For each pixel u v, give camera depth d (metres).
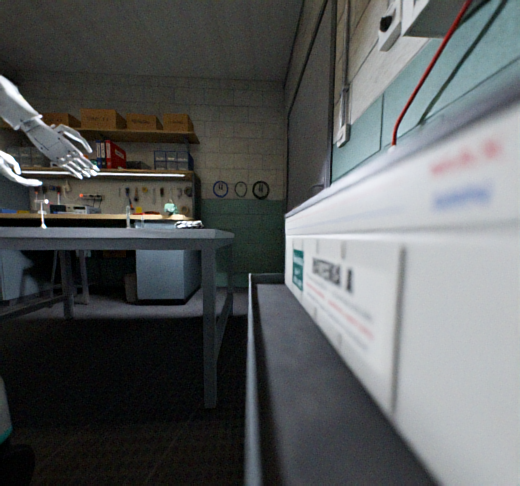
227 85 2.255
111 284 2.366
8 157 0.708
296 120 1.700
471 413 0.087
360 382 0.176
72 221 1.981
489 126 0.081
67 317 1.435
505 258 0.076
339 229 0.215
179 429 0.635
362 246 0.171
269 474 0.107
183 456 0.557
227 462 0.543
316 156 1.190
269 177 2.360
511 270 0.074
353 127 0.768
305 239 0.345
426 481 0.105
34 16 1.617
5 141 2.048
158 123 2.098
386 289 0.138
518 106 0.073
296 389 0.167
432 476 0.107
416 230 0.117
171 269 1.724
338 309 0.213
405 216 0.124
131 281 1.839
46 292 2.039
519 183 0.072
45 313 1.573
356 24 0.748
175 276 1.730
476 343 0.085
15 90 0.478
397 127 0.497
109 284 2.365
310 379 0.179
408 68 0.503
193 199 2.043
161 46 1.867
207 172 2.320
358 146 0.732
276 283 0.548
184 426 0.645
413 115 0.487
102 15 1.607
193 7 1.547
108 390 0.793
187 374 0.888
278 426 0.135
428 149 0.109
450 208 0.096
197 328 1.332
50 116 1.972
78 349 1.078
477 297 0.085
